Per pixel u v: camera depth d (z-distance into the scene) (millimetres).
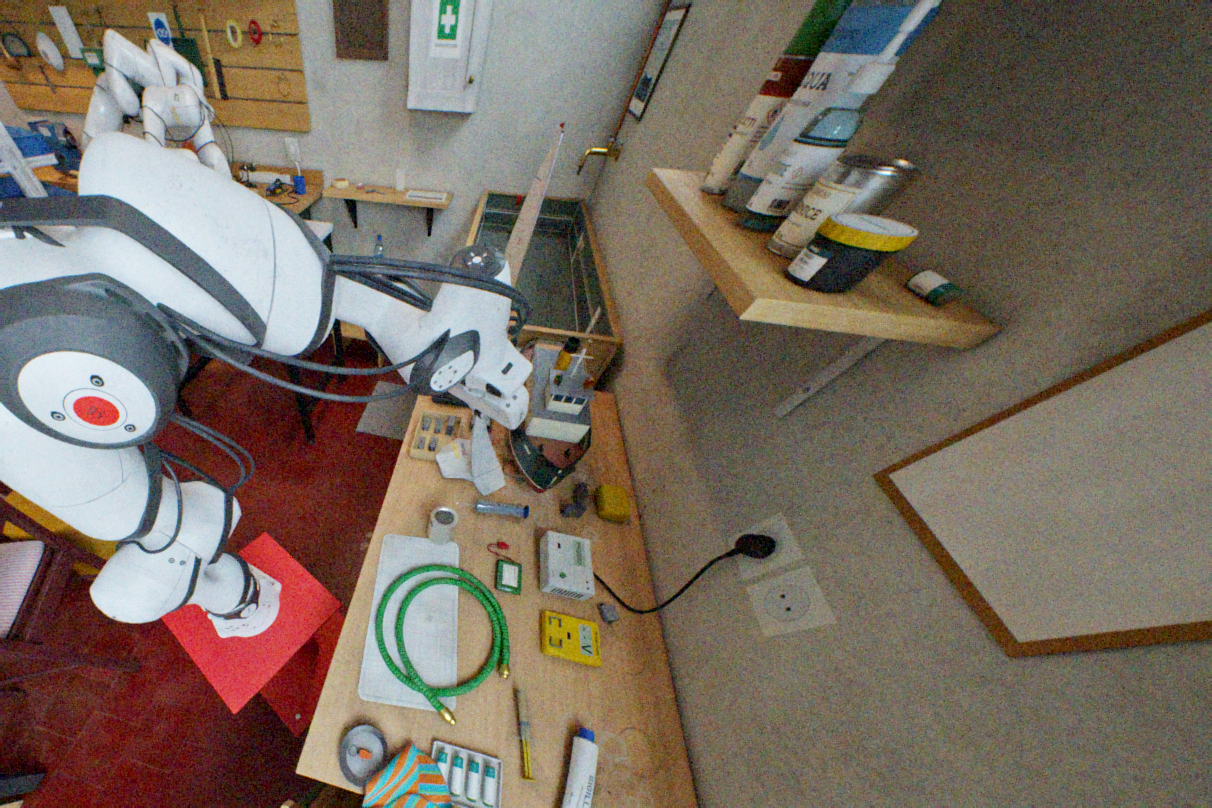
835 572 368
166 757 1119
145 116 1018
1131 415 225
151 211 194
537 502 742
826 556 379
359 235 2082
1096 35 277
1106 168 258
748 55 716
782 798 369
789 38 611
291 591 812
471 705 517
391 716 507
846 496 373
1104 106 265
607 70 1384
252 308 247
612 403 945
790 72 413
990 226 311
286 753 1132
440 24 1319
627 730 503
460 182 1771
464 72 1400
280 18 1467
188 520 429
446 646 562
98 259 201
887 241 281
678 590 578
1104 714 214
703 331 662
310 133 1757
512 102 1512
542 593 622
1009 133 313
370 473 1843
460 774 455
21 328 171
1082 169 269
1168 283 225
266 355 257
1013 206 300
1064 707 227
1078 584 230
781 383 478
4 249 191
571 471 597
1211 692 188
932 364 329
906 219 376
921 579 304
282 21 1472
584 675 545
